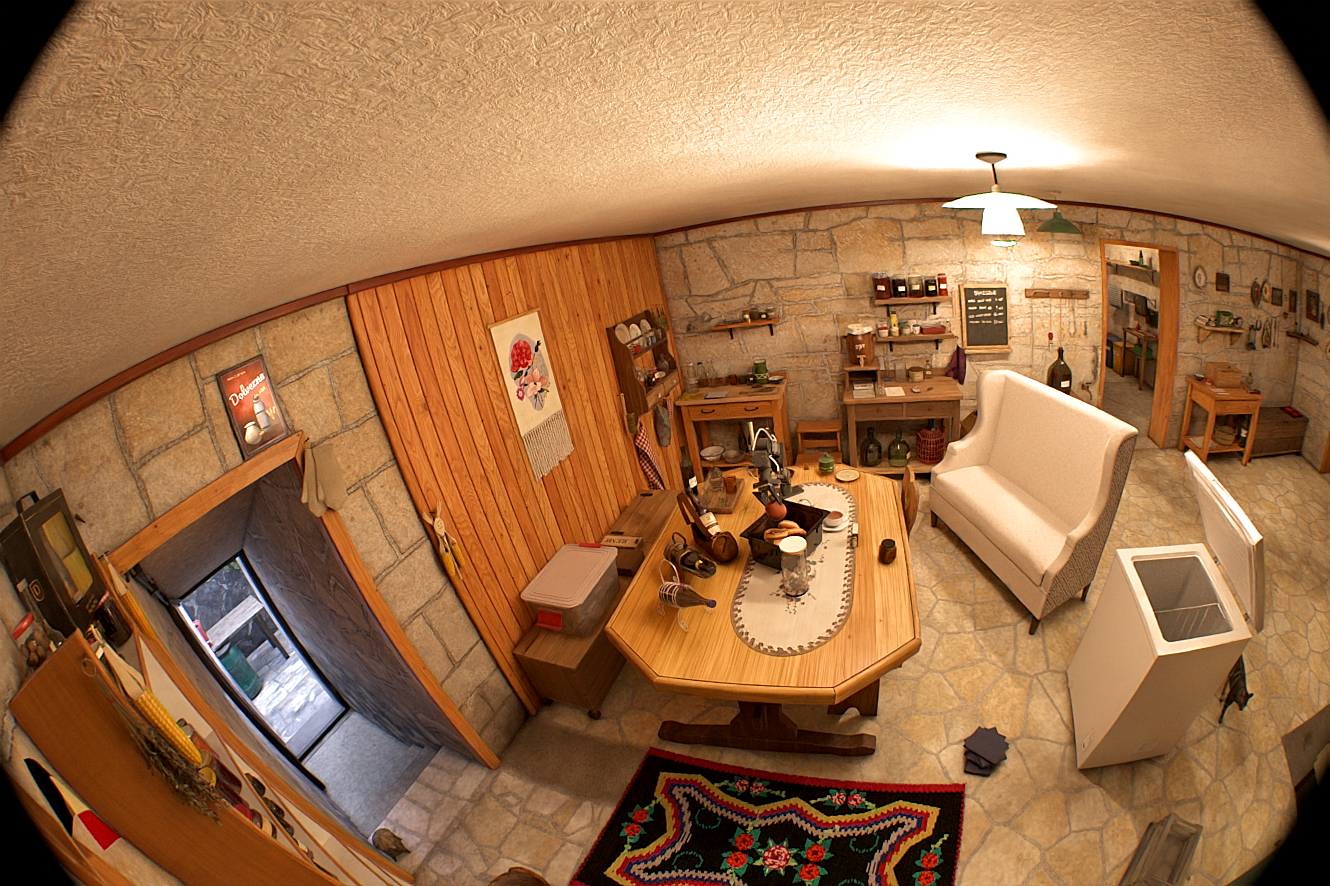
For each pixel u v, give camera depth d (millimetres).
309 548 1551
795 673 1416
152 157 151
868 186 2068
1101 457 1740
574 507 2799
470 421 2050
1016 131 702
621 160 902
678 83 492
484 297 2125
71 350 289
